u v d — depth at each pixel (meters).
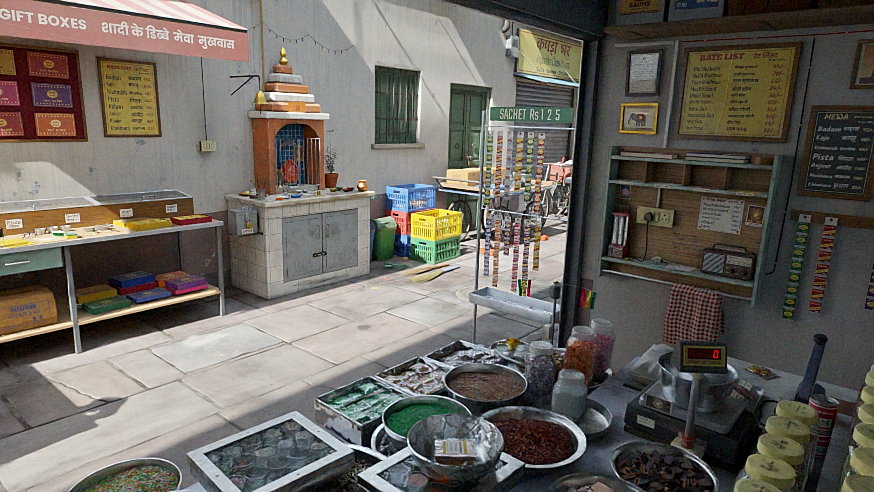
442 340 4.289
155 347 4.008
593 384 1.985
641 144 3.013
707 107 2.767
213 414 3.141
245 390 3.416
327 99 6.018
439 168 7.651
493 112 3.698
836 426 1.421
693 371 1.387
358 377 3.636
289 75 5.401
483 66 8.030
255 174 5.469
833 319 2.574
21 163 4.033
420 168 7.351
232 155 5.281
